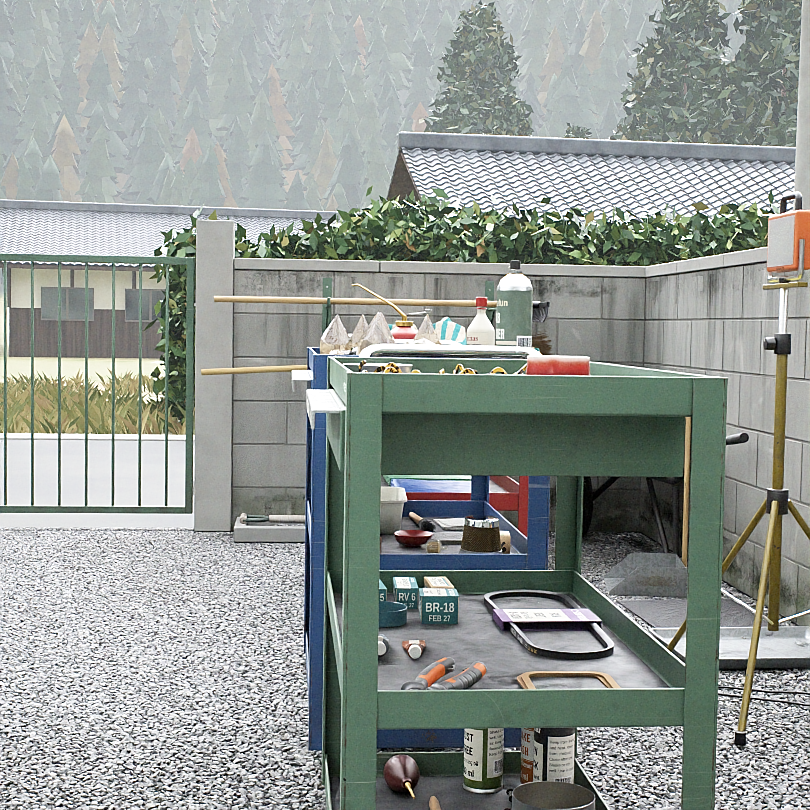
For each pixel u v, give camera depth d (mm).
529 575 2277
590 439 1623
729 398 4906
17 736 2984
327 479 2211
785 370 3281
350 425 1483
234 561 5229
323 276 5935
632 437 1628
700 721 1539
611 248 12630
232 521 5963
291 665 3636
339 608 2133
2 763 2794
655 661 1772
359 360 2230
